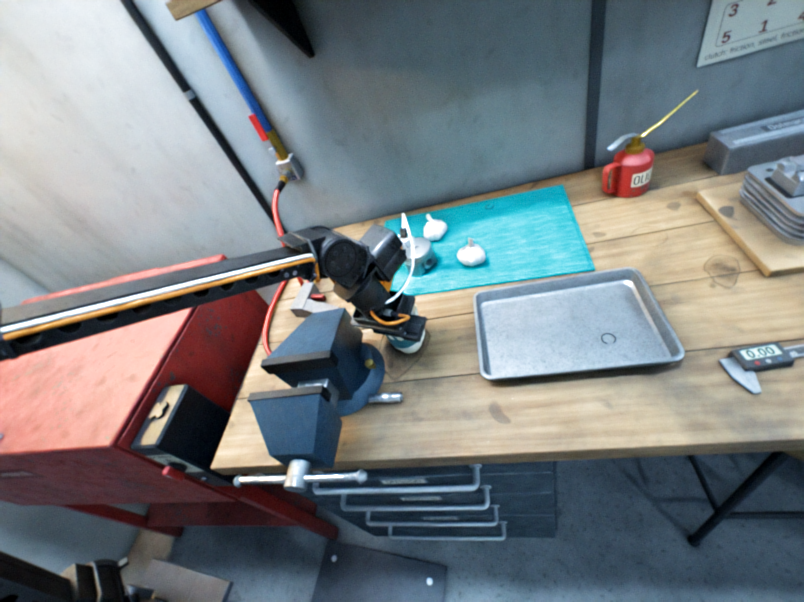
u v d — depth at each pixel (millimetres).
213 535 1511
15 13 767
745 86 790
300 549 1374
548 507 838
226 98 869
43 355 934
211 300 396
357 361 694
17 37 800
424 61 790
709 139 796
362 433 632
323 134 920
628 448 499
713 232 691
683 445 482
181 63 819
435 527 1071
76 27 779
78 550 1402
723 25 712
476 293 729
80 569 446
